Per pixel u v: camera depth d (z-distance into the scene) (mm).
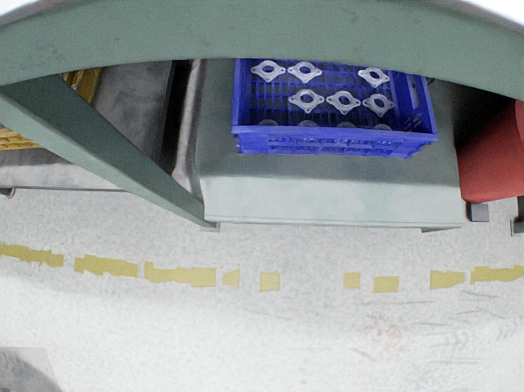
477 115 965
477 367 785
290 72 750
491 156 661
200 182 714
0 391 616
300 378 799
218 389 793
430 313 831
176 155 931
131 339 820
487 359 788
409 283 851
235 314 839
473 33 69
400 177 715
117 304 841
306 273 861
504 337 801
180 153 932
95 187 707
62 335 815
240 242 879
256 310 841
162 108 748
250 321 835
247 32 84
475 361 790
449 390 773
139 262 867
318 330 828
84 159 233
